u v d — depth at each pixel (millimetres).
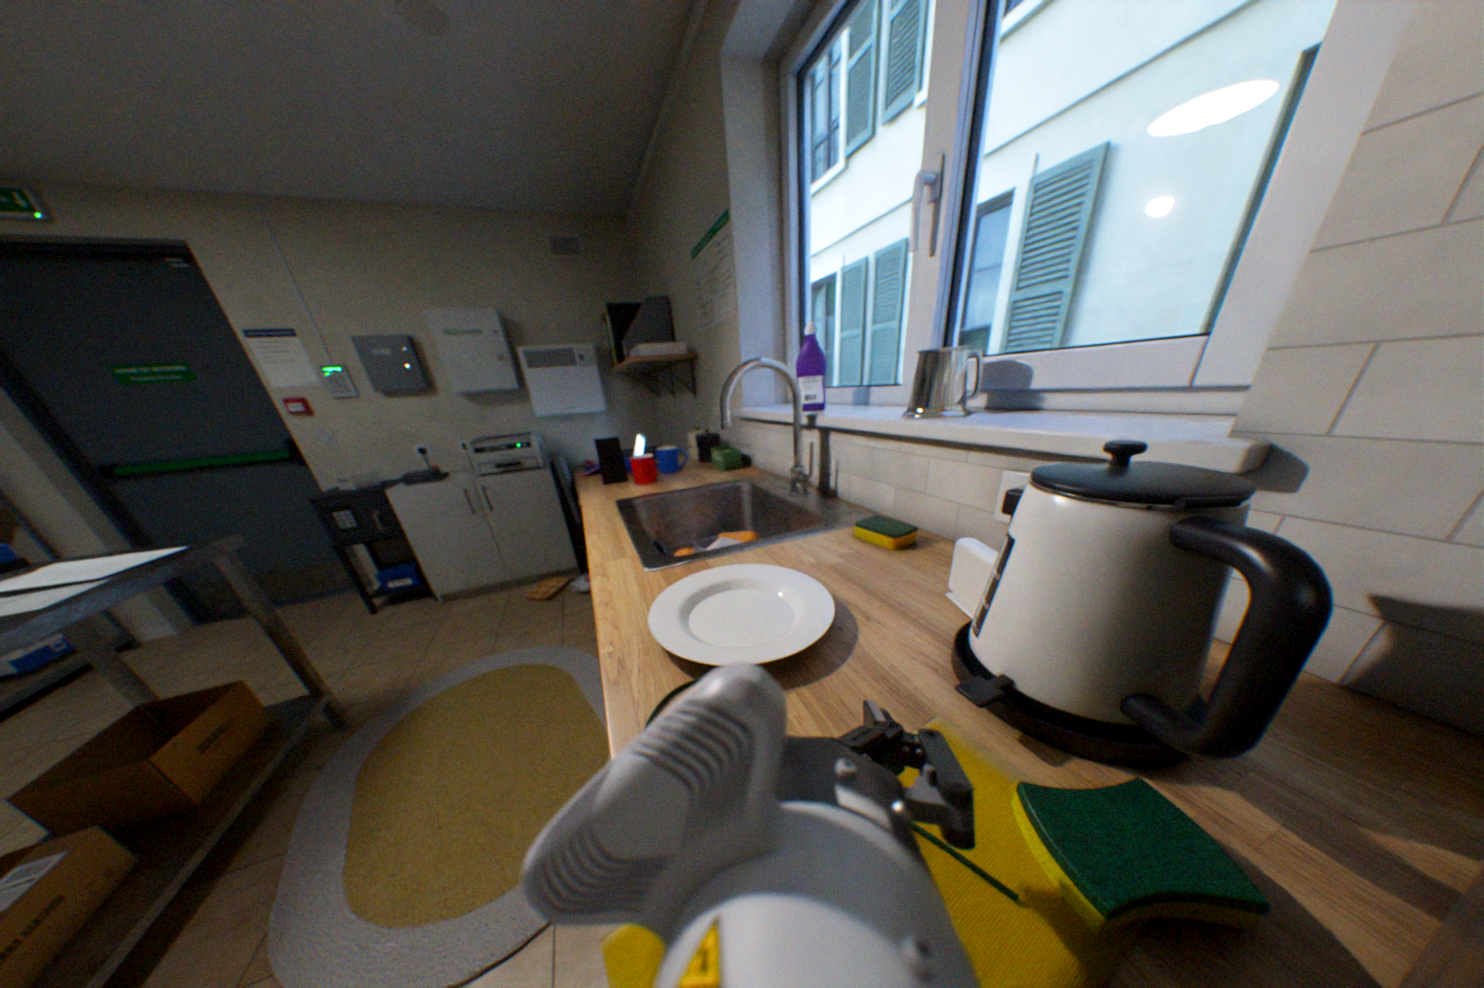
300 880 1026
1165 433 411
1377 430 302
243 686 1257
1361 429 308
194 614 2427
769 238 1243
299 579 2604
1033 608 308
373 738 1456
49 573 981
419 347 2272
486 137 1595
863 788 124
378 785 1271
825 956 70
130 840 983
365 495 2165
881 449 806
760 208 1204
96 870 857
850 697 375
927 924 82
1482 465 269
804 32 976
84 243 1794
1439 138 259
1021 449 523
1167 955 200
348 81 1274
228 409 2203
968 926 214
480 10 1079
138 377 2042
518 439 2385
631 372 2569
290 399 2122
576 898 100
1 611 791
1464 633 288
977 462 616
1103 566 268
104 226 1738
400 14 1068
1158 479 259
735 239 1209
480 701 1599
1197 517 238
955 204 732
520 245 2272
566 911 101
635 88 1401
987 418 631
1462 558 283
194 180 1720
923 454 710
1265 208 415
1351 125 363
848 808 110
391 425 2353
